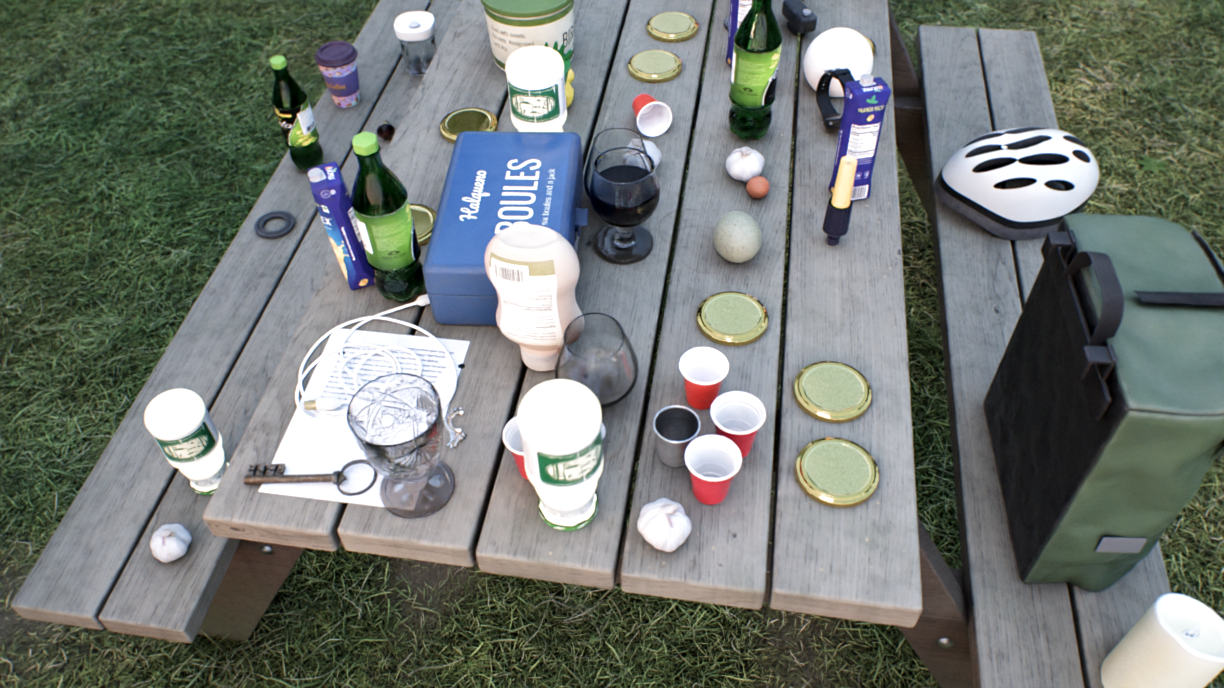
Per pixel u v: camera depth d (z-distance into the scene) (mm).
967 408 1433
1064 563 1180
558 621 1706
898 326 1140
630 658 1657
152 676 1662
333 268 1242
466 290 1116
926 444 1927
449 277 1102
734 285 1195
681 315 1164
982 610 1221
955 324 1544
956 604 1213
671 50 1551
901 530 960
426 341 1151
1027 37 2087
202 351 1563
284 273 1695
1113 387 1004
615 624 1699
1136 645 1077
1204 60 2778
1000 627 1206
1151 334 1035
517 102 1266
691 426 1009
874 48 1520
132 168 2621
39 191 2552
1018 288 1617
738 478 1007
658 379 1100
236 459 1047
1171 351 1025
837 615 937
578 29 1603
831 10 1615
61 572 1304
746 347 1127
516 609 1724
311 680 1642
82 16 3168
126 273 2333
